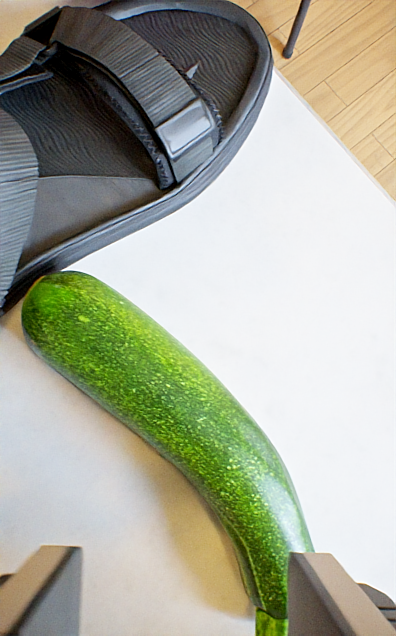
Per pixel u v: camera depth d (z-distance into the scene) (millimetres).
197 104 255
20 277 257
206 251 305
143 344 243
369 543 288
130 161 283
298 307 306
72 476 274
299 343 302
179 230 305
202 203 309
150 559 272
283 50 1176
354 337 307
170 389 240
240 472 242
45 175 274
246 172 317
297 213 316
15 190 210
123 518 273
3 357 279
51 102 283
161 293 297
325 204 320
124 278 296
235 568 276
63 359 244
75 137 281
